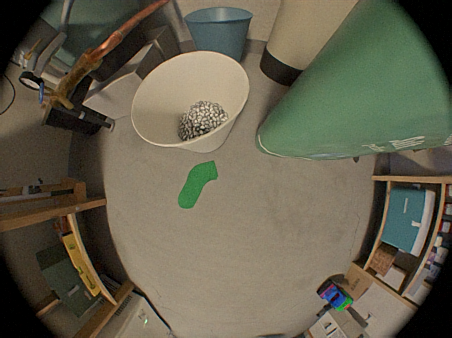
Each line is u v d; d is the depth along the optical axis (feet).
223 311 0.994
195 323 0.950
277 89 1.154
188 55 0.470
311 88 0.246
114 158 1.128
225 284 1.042
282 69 0.905
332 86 0.166
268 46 0.773
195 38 0.618
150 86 0.514
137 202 1.101
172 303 1.002
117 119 1.155
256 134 1.037
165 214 1.095
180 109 0.947
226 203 1.098
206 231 1.085
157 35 0.541
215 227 1.087
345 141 0.308
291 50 0.612
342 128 0.243
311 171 1.106
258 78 1.162
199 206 1.098
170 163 1.118
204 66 0.573
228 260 1.065
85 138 1.157
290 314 0.938
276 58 0.820
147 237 1.079
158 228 1.086
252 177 1.108
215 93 0.854
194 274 1.053
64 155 0.756
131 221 1.089
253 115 1.136
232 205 1.097
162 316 0.950
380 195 1.053
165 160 1.120
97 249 1.047
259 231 1.082
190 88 0.786
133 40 0.390
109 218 1.088
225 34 0.547
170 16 0.469
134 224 1.087
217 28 0.475
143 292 1.007
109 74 0.488
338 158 0.658
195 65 0.561
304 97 0.296
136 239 1.076
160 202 1.101
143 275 1.039
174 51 0.950
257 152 1.118
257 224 1.086
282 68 0.890
